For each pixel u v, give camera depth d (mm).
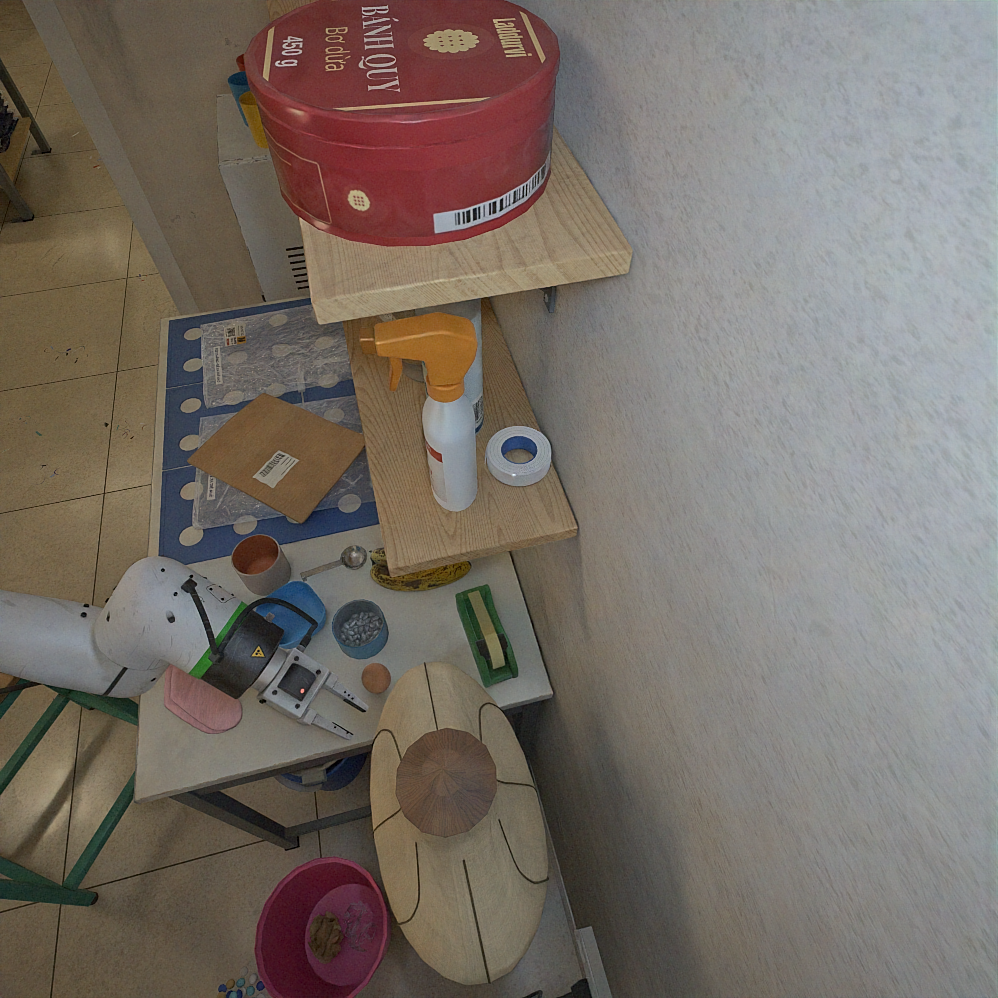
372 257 391
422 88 356
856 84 211
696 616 423
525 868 577
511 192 397
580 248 395
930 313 201
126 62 1448
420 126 339
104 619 757
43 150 3403
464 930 536
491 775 536
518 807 609
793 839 358
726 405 331
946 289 194
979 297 184
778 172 256
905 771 256
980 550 201
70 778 1653
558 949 1446
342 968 1424
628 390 457
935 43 181
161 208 1720
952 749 230
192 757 954
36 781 1649
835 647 284
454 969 537
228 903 1498
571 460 641
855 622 267
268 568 1132
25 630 746
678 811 543
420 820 516
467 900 541
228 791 1635
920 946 270
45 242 2966
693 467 383
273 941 1292
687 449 385
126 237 2986
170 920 1479
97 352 2549
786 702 335
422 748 544
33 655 749
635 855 722
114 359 2527
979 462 195
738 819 425
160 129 1571
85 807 1615
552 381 649
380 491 686
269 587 1076
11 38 4251
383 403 758
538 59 376
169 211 1731
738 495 338
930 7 181
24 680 1124
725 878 470
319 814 1604
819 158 233
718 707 419
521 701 1001
